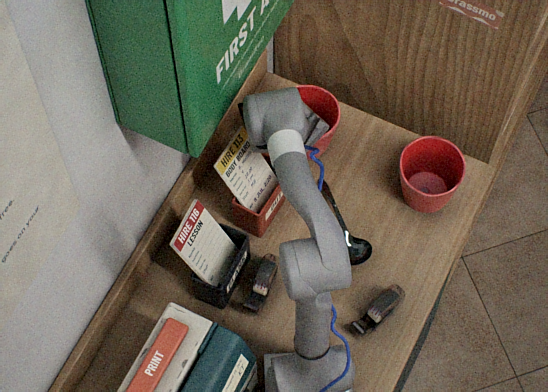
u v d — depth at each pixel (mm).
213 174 1833
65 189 1334
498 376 2599
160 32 1158
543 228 2773
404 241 1774
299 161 1275
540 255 2740
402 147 1853
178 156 1711
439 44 1711
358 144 1856
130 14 1156
